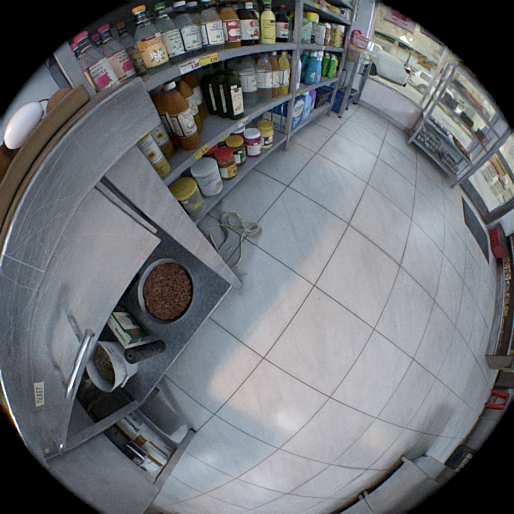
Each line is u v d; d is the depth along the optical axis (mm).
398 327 755
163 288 634
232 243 922
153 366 589
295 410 684
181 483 489
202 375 754
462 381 514
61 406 98
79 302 119
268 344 786
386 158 1081
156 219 159
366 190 986
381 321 775
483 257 787
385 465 425
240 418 684
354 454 537
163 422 669
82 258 106
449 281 785
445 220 914
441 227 898
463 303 720
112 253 138
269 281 863
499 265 658
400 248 873
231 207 979
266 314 823
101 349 483
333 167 1041
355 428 610
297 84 608
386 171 1038
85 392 472
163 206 156
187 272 633
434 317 737
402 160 1085
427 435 429
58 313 94
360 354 740
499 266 655
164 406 701
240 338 799
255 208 970
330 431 625
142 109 59
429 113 626
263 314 824
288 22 202
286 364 756
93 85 113
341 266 864
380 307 795
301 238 913
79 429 198
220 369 761
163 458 394
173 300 621
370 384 685
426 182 1021
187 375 755
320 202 967
